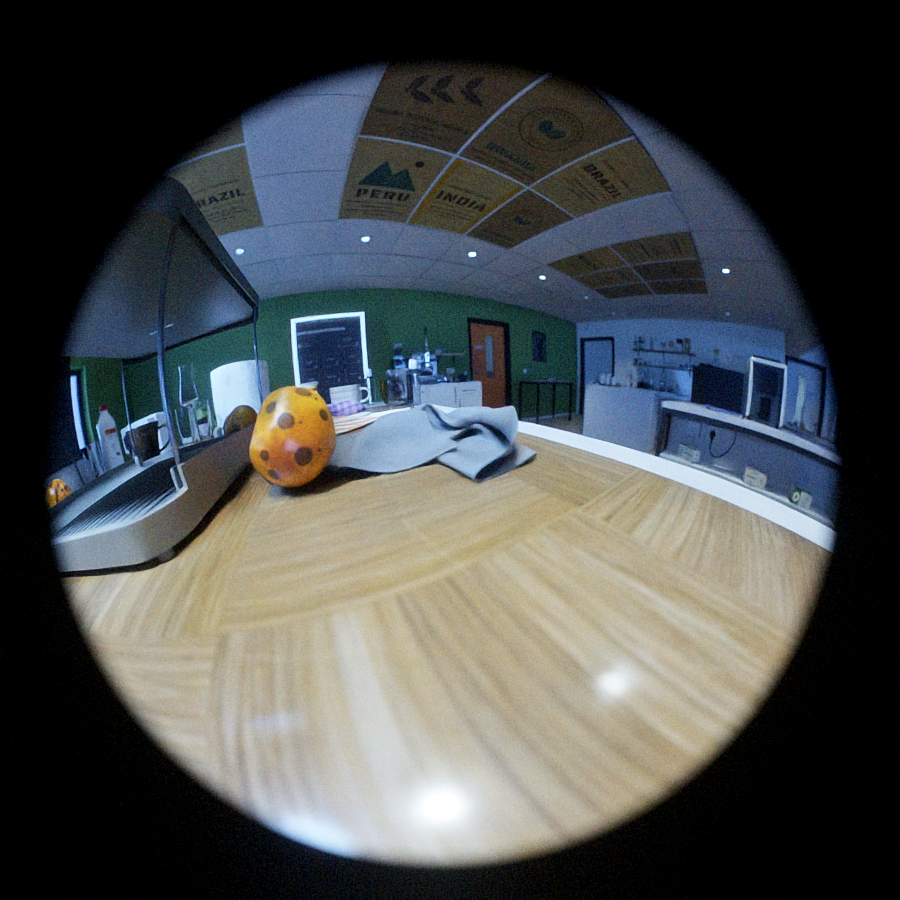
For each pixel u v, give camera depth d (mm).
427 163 763
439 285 3146
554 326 4827
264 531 113
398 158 691
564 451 217
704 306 1809
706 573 55
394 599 76
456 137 535
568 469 175
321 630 61
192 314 168
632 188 597
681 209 511
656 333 3371
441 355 3673
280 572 84
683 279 1464
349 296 2880
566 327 5023
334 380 3024
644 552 79
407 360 3211
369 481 177
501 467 184
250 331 2366
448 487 161
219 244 101
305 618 64
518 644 56
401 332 3418
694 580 55
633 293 2475
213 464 138
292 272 1895
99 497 92
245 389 498
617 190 687
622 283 2264
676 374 3251
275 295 2322
